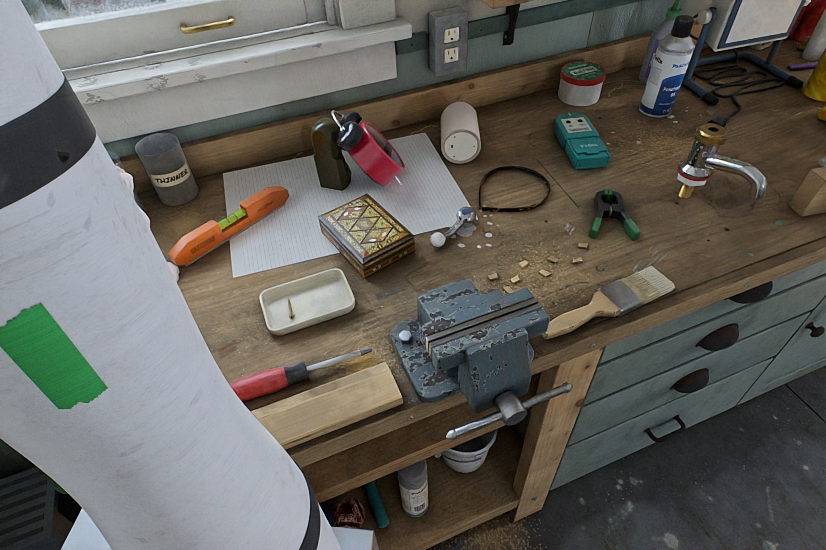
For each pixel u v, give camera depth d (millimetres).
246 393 666
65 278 194
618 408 1122
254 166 1047
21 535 1234
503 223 901
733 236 857
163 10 869
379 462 1009
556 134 1071
